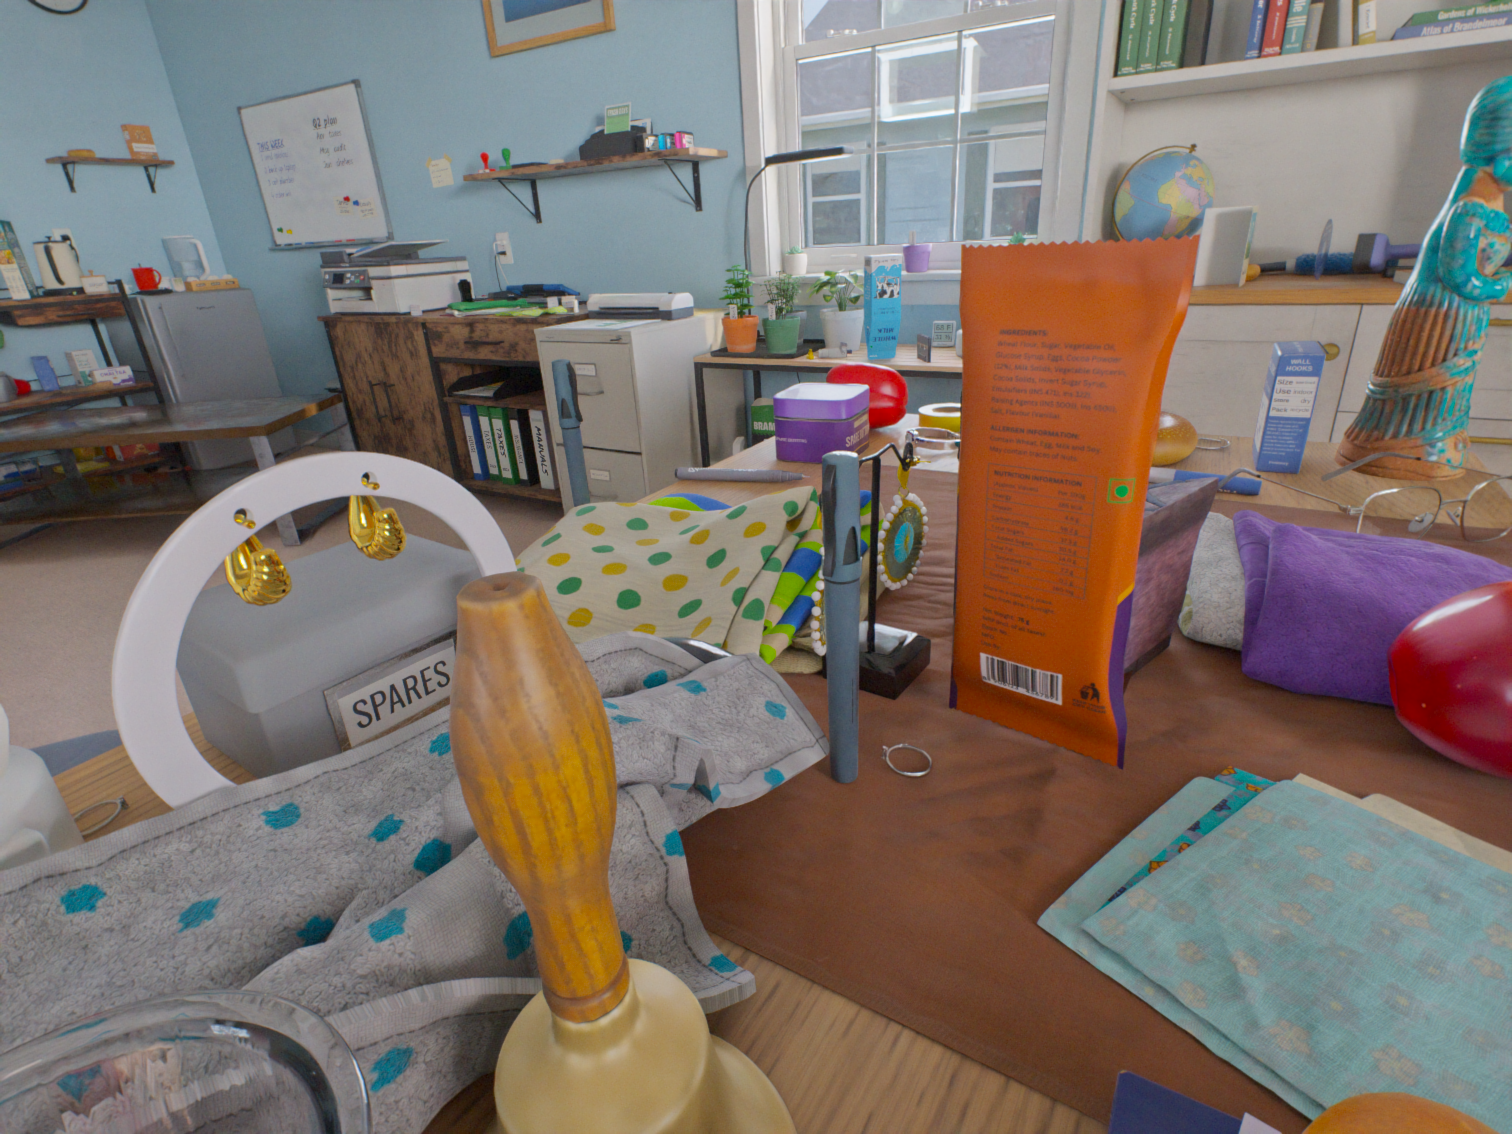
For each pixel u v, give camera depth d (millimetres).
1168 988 219
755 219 2515
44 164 3475
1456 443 609
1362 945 225
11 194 3399
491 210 3078
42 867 219
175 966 199
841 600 282
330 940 193
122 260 3768
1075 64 1937
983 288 277
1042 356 263
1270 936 229
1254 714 345
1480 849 264
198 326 3630
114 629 2261
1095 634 286
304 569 378
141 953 204
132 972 199
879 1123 197
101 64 3586
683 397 2469
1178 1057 207
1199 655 392
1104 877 261
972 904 257
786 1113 195
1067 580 284
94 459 3665
